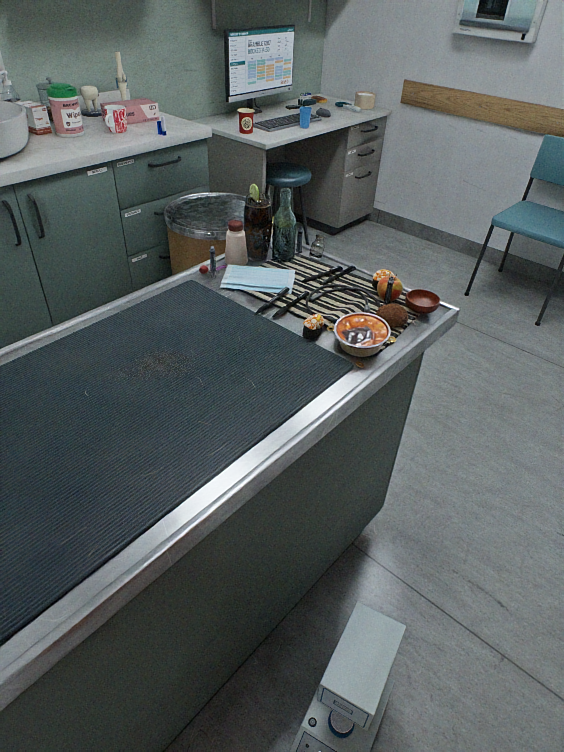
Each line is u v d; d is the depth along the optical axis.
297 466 1.010
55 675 0.706
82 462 0.824
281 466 0.871
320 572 1.472
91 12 2.286
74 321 1.127
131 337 1.090
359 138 3.236
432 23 2.950
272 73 2.990
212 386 0.980
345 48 3.357
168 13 2.550
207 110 2.979
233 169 2.861
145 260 2.380
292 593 1.360
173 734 1.158
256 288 1.271
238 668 1.396
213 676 1.186
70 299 2.174
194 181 2.389
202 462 0.834
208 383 0.986
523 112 2.834
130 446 0.854
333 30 3.355
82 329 1.105
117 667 0.827
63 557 0.696
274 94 3.310
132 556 0.708
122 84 2.409
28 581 0.668
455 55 2.947
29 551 0.701
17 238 1.857
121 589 0.670
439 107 3.116
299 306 1.216
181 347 1.071
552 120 2.761
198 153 2.335
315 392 0.979
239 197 2.320
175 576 0.837
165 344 1.076
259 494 0.937
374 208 3.754
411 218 3.600
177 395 0.956
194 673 1.089
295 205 3.667
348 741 1.213
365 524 1.614
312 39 3.345
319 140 3.289
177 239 2.097
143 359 1.034
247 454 0.860
